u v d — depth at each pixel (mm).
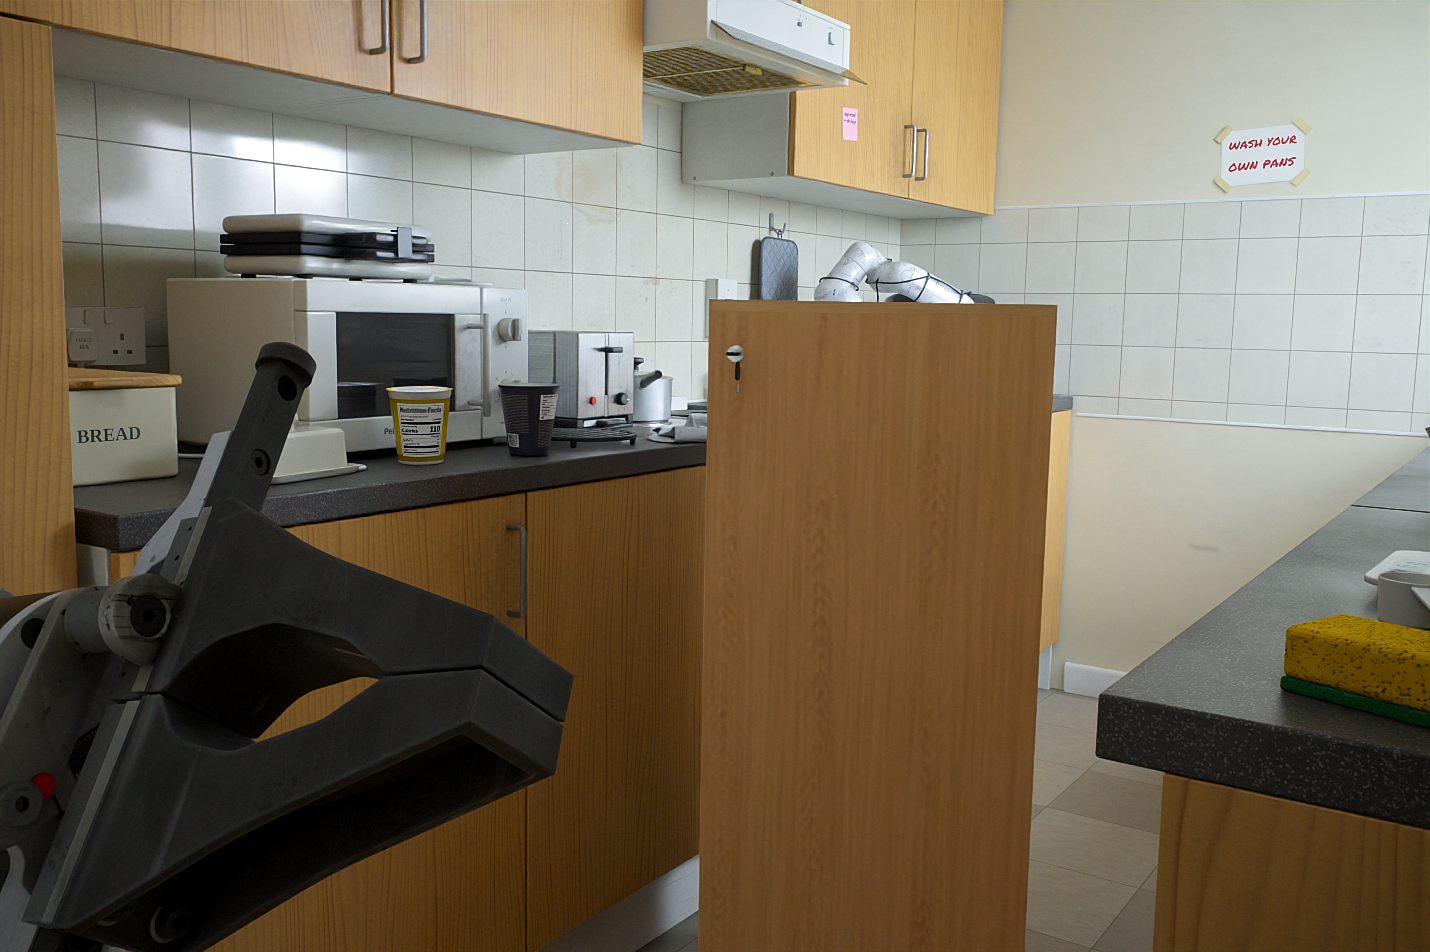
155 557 267
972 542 1726
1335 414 3374
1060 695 3816
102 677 245
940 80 3454
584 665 1956
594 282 2811
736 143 2944
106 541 1312
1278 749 684
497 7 2057
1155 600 3690
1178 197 3549
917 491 1732
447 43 1975
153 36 1576
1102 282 3691
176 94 1932
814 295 3266
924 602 1749
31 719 231
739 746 1823
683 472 2132
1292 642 744
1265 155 3412
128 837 215
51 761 233
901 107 3276
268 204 2101
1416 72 3197
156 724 227
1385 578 920
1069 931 2338
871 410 1730
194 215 1992
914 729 1773
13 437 1244
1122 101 3612
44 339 1261
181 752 220
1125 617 3745
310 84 1821
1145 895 2491
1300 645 740
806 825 1819
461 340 1948
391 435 1848
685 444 2129
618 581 2009
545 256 2671
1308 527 3438
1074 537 3810
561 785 1935
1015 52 3775
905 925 1810
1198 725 707
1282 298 3421
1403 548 1247
